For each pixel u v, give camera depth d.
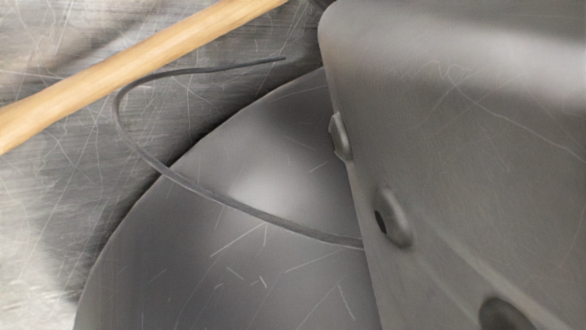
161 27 0.214
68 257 0.271
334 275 0.167
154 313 0.196
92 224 0.265
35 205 0.238
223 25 0.200
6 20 0.180
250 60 0.251
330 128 0.057
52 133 0.219
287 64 0.266
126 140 0.168
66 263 0.273
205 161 0.214
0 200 0.226
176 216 0.208
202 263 0.190
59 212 0.248
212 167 0.211
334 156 0.194
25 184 0.228
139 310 0.202
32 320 0.288
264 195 0.193
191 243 0.197
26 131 0.190
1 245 0.242
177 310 0.188
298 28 0.254
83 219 0.259
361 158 0.051
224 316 0.177
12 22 0.182
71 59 0.202
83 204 0.253
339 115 0.057
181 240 0.201
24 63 0.193
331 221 0.178
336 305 0.162
